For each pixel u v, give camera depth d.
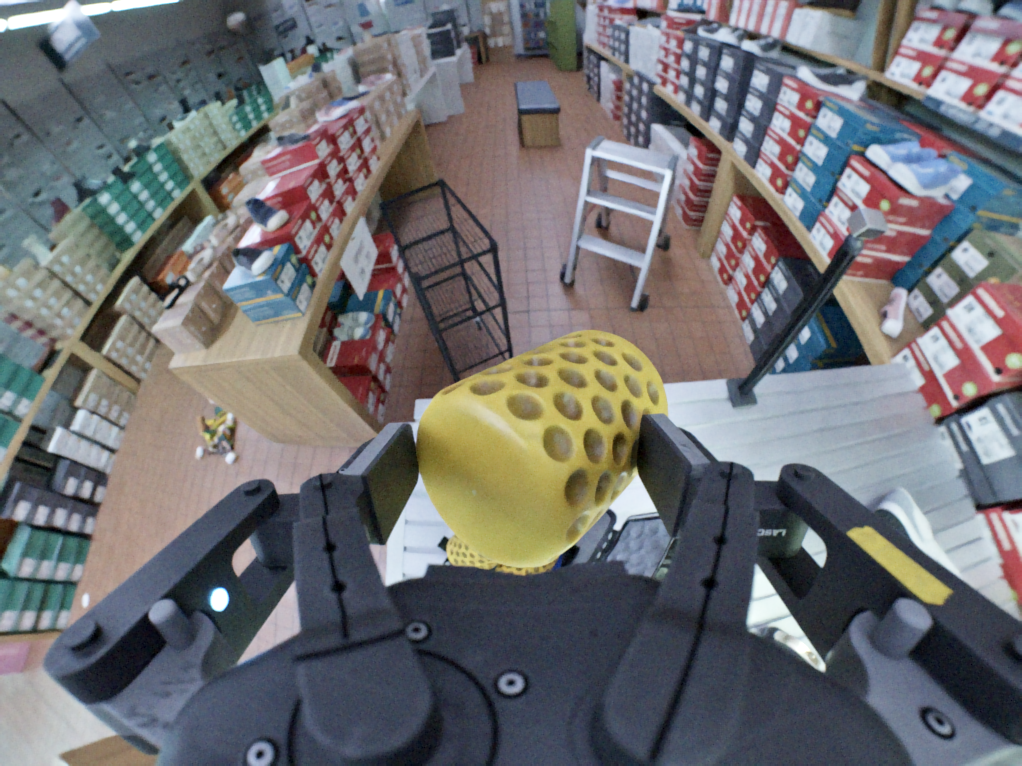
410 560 0.527
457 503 0.108
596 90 3.634
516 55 6.147
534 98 2.786
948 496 0.363
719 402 0.592
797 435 0.536
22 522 1.073
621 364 0.122
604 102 3.504
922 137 0.526
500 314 1.946
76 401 1.571
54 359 1.415
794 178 0.970
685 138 2.153
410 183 2.563
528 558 0.094
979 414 0.366
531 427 0.085
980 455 0.358
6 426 1.023
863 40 0.734
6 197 1.734
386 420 1.704
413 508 0.574
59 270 1.361
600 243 1.740
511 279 2.074
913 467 0.418
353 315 1.700
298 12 4.669
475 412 0.092
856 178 0.649
